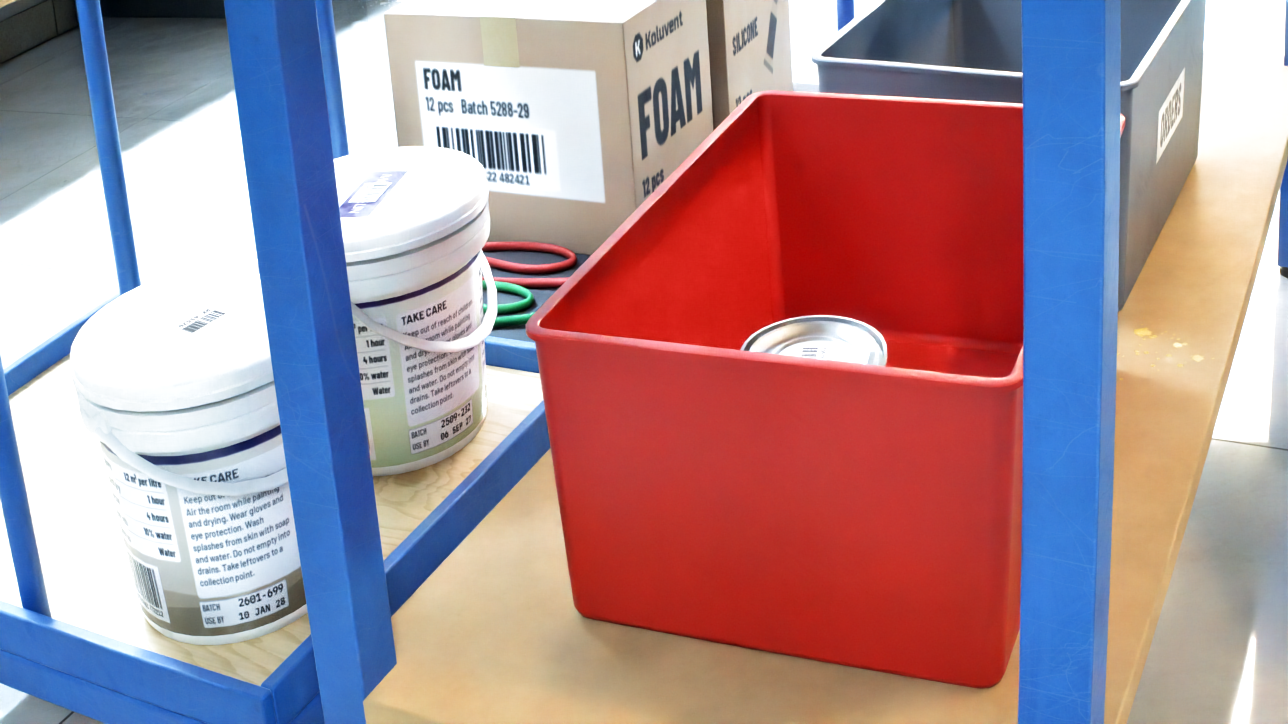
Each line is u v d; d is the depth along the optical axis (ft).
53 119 10.813
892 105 4.511
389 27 6.221
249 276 4.219
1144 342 4.530
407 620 3.789
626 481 3.523
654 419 3.438
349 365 3.409
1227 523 5.212
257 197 3.263
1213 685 4.528
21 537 4.023
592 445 3.530
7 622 4.059
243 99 3.205
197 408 3.717
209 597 3.907
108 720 3.962
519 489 4.243
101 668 3.911
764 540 3.421
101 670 3.913
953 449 3.158
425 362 4.507
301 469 3.429
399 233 4.334
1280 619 4.737
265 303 3.338
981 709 3.275
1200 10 5.358
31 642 4.031
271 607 3.958
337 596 3.491
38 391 5.333
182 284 4.252
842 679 3.419
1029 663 2.730
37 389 5.347
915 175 4.535
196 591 3.904
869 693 3.367
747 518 3.421
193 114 10.460
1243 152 5.667
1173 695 4.519
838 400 3.233
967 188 4.478
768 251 4.767
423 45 6.166
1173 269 4.912
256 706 3.658
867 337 3.699
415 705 3.510
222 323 3.966
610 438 3.503
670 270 4.145
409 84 6.254
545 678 3.544
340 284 3.359
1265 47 9.332
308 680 3.792
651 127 5.959
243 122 3.223
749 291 4.643
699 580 3.528
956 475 3.174
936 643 3.323
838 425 3.252
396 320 4.435
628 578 3.610
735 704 3.392
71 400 5.244
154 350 3.877
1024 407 2.599
